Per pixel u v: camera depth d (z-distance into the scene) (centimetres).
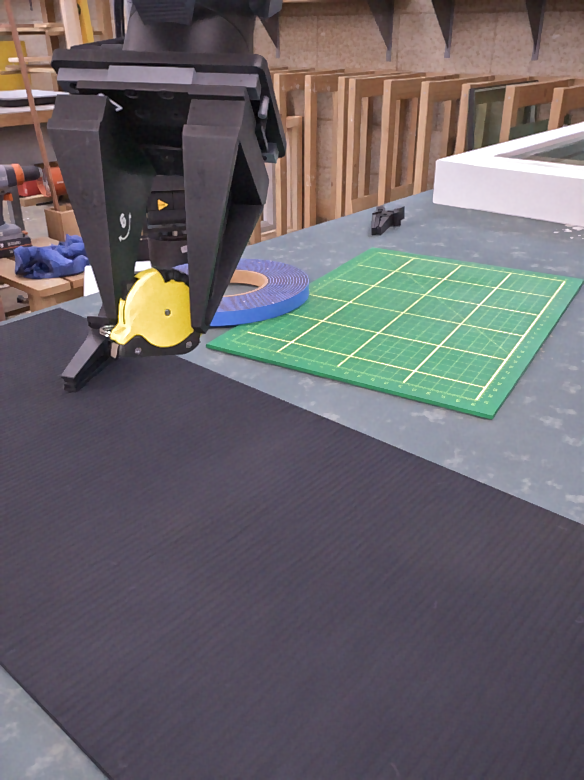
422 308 58.9
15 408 43.8
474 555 31.3
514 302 60.0
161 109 31.9
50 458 38.6
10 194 200.6
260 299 57.6
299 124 344.7
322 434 40.7
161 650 26.7
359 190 332.8
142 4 31.1
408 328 55.0
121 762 22.6
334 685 25.2
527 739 23.3
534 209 86.5
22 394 45.4
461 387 46.0
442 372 48.0
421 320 56.5
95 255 33.4
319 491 35.7
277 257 73.5
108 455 38.9
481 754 22.8
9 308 239.9
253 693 24.9
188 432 41.0
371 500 35.0
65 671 25.8
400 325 55.6
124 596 29.2
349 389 46.7
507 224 84.9
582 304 60.5
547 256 73.1
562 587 29.5
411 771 22.3
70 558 31.3
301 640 27.1
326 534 32.7
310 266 70.6
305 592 29.4
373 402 45.1
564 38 256.4
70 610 28.5
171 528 33.2
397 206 93.8
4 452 39.2
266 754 22.8
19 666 26.1
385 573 30.3
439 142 303.9
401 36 297.9
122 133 33.2
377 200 294.7
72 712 24.3
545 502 35.5
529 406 44.4
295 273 63.7
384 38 298.5
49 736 24.0
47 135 228.4
